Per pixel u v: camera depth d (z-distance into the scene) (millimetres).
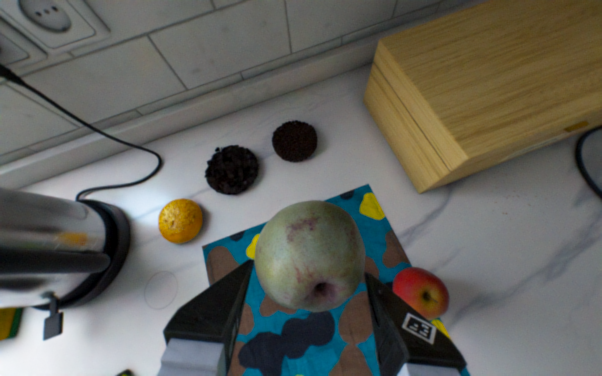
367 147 395
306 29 374
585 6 298
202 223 375
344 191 370
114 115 395
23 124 353
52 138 392
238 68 394
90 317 339
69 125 380
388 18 409
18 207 257
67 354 324
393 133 364
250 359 299
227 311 104
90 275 326
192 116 424
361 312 306
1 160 395
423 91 275
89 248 317
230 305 108
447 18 314
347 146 399
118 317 335
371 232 342
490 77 273
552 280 299
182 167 417
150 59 332
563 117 245
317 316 309
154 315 331
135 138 424
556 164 352
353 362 287
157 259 360
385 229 342
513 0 314
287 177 389
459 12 316
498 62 279
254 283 333
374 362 285
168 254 362
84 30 268
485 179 355
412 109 297
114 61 318
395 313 115
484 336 284
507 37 292
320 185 378
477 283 306
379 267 324
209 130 441
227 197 387
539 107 252
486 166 333
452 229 333
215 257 352
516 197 340
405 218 345
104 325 333
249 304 323
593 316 281
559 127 257
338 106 432
